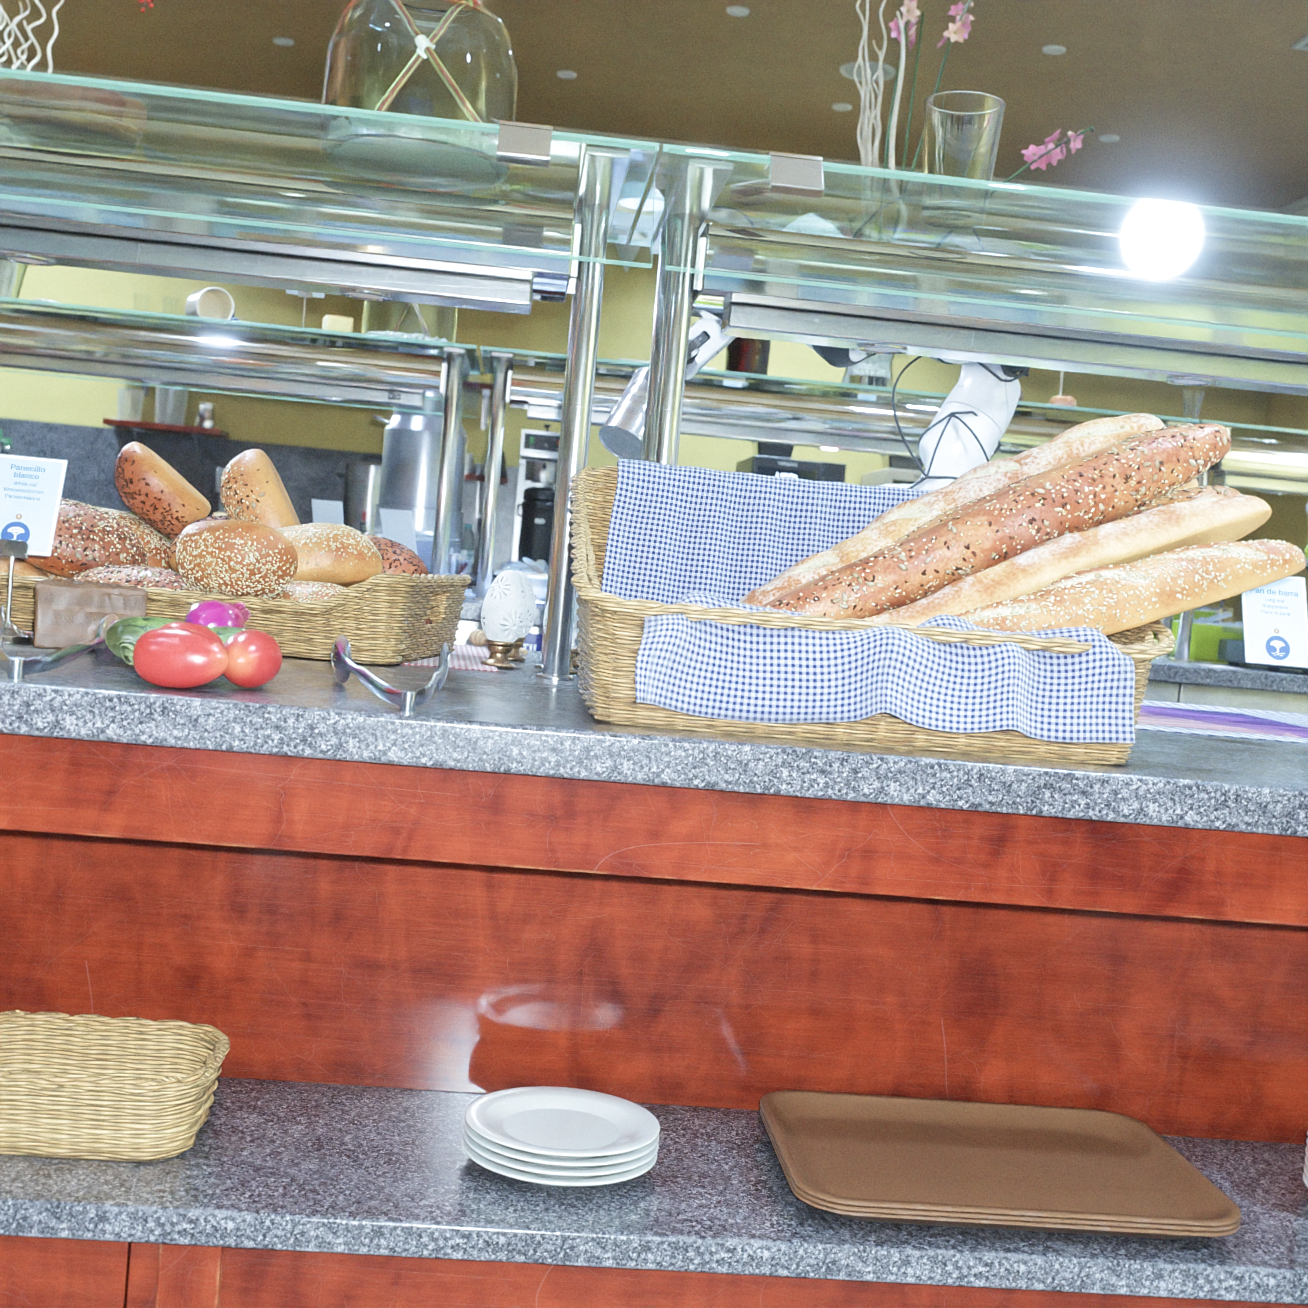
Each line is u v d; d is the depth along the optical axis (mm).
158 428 7012
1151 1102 1702
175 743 1270
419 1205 1350
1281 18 5117
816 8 5406
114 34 6413
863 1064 1674
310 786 1310
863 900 1662
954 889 1359
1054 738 1351
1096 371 1938
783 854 1345
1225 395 7613
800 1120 1609
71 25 6347
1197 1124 1708
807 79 6179
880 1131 1598
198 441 7233
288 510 1906
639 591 1688
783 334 1872
